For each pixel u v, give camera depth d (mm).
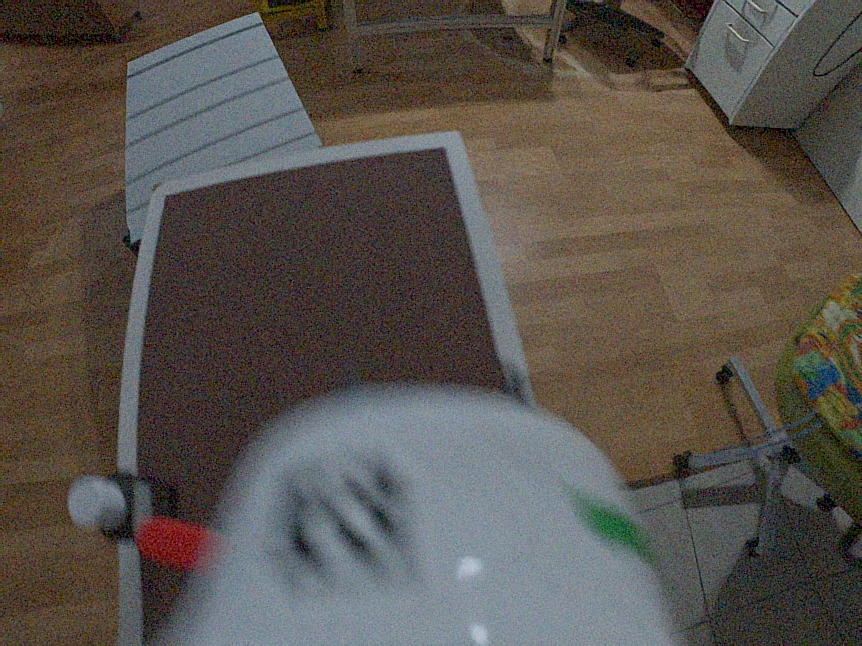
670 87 1700
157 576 237
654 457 1034
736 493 981
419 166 382
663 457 1033
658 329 1187
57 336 1162
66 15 1780
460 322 318
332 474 60
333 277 334
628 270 1269
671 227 1345
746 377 1022
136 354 309
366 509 53
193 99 972
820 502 937
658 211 1372
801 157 1559
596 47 1809
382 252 343
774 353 1153
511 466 61
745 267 1286
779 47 1180
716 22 1417
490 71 1678
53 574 870
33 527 915
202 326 316
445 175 378
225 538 59
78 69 1842
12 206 1413
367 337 313
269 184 375
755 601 857
